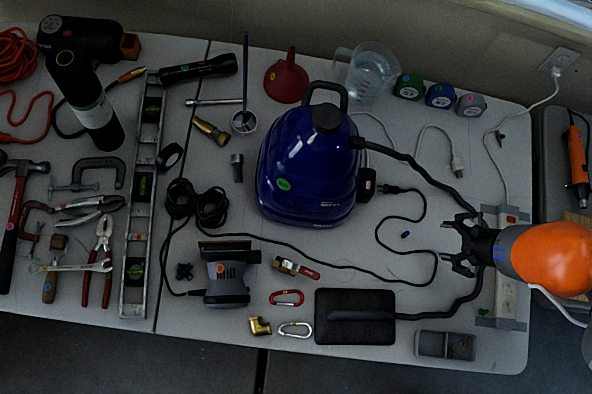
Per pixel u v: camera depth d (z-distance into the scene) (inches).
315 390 71.23
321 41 49.65
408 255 45.54
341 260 44.42
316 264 43.99
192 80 44.67
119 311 39.67
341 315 40.66
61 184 41.25
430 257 45.88
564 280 28.49
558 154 50.25
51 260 40.19
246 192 43.92
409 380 73.72
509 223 46.67
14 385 64.15
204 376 68.96
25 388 64.37
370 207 45.63
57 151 41.60
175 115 43.90
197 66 42.76
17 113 41.43
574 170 48.27
